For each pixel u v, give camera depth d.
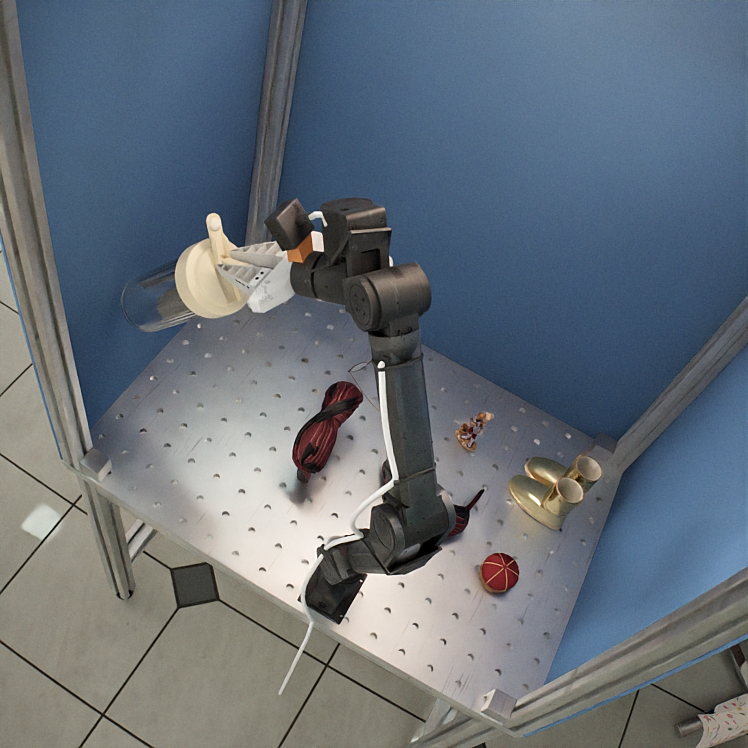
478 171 1.201
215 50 1.036
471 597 1.267
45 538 1.906
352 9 1.098
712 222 1.058
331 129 1.282
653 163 1.042
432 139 1.200
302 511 1.299
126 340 1.264
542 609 1.278
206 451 1.327
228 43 1.058
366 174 1.317
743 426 0.967
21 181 0.743
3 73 0.637
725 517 0.869
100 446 1.290
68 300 1.027
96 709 1.693
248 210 1.469
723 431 1.034
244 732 1.734
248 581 1.215
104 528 1.462
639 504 1.249
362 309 0.767
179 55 0.960
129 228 1.083
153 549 1.952
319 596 1.161
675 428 1.279
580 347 1.358
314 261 0.848
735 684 2.034
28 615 1.782
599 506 1.421
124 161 0.978
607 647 1.015
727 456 0.969
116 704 1.709
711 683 2.024
